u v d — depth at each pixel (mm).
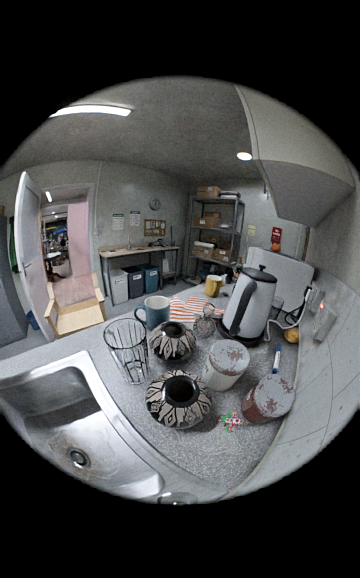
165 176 2170
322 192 149
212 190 2005
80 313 1129
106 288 2305
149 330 418
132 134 729
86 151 798
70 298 2102
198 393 170
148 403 166
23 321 1020
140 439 125
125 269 2411
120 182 1658
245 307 283
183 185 2587
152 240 2670
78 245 2846
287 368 264
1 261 532
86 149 750
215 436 138
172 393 229
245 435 126
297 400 144
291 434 66
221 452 100
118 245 2164
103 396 195
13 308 794
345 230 130
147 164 1665
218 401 214
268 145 136
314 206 270
